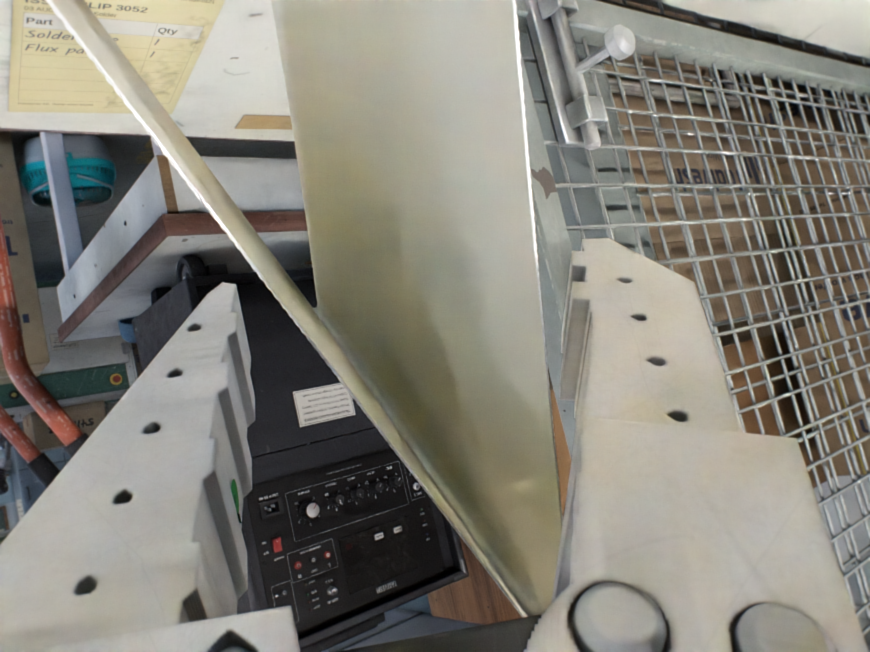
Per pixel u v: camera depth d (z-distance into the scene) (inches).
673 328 3.55
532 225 2.88
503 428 3.95
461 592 58.90
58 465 269.83
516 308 3.29
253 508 44.55
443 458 5.39
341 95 5.52
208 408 3.18
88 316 57.86
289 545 45.35
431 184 3.97
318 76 6.17
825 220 67.85
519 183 2.89
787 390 78.28
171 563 2.46
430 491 3.35
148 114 2.90
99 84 18.44
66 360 146.05
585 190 17.99
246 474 3.66
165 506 2.69
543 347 3.12
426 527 51.52
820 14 24.39
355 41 4.73
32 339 87.88
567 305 4.32
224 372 3.41
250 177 45.99
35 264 150.02
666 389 3.13
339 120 5.80
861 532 97.82
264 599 43.76
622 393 3.10
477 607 57.50
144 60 17.81
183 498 2.72
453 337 4.36
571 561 2.12
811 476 77.15
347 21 4.79
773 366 77.71
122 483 2.80
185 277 46.25
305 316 3.91
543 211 14.77
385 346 6.24
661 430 2.37
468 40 2.99
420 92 3.74
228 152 115.06
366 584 47.74
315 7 5.63
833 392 24.04
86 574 2.44
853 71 26.71
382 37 4.13
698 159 50.53
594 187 16.51
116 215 49.93
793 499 2.13
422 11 3.41
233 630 1.98
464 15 2.96
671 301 3.79
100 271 54.59
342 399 49.98
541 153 15.15
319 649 49.37
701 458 2.27
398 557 49.59
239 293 47.32
